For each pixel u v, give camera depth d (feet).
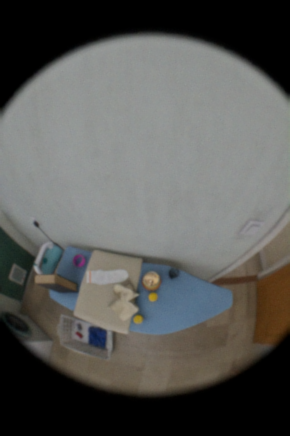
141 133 0.747
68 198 1.370
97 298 1.621
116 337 2.867
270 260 3.789
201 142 0.726
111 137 0.785
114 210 1.412
